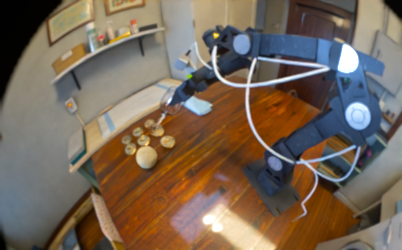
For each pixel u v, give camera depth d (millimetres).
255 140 589
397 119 425
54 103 412
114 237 696
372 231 432
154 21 637
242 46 194
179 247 345
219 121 665
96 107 779
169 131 627
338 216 1166
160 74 1084
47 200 582
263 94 865
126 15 426
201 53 812
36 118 296
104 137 637
